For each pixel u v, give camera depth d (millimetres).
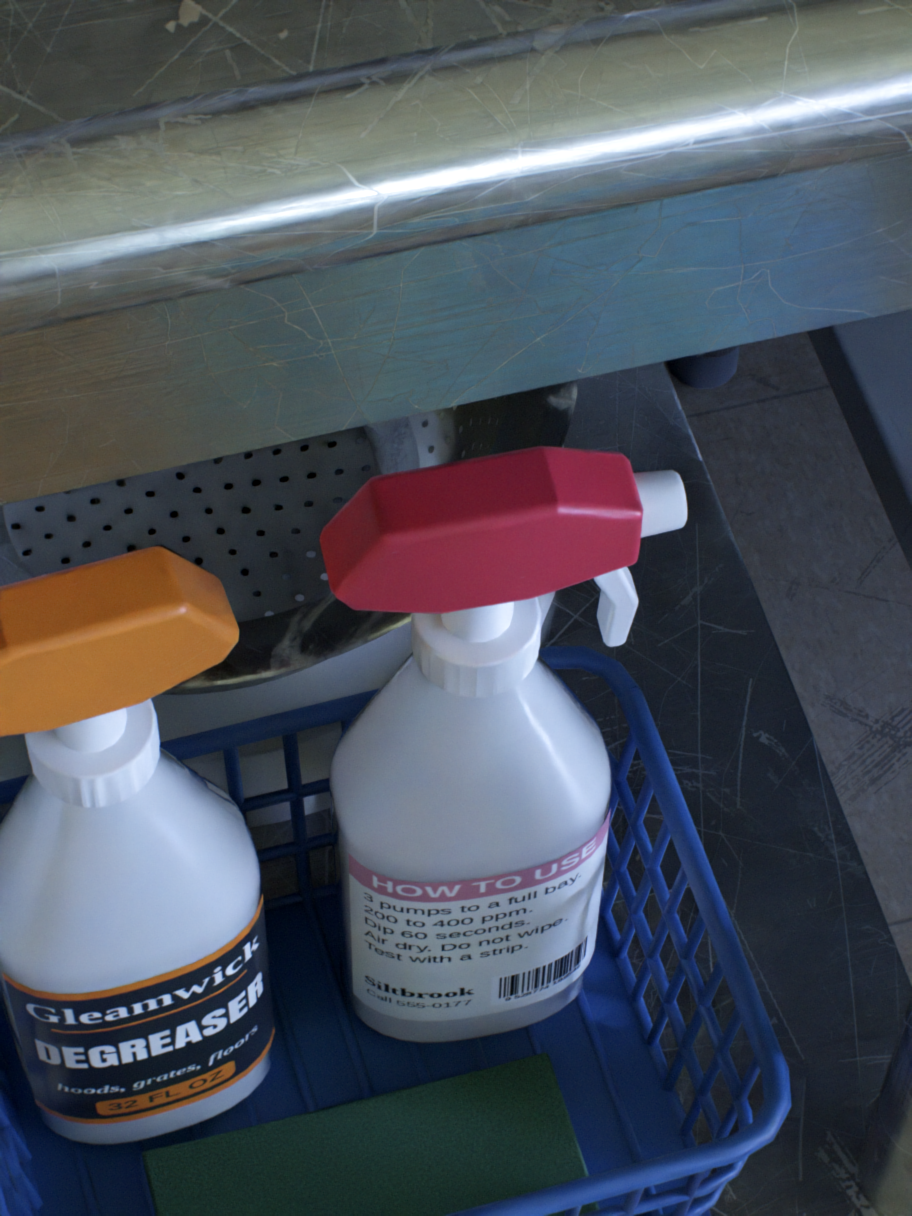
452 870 978
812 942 1123
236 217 470
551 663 1058
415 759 947
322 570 1190
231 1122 1075
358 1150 1058
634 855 1141
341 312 512
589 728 981
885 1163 1036
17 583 841
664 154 483
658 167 485
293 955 1112
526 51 480
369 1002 1069
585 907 1035
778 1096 968
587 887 1023
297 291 504
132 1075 1017
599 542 874
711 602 1204
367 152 471
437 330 523
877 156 499
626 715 1048
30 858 925
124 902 931
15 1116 1073
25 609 835
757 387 1578
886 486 1260
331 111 472
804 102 485
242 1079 1058
